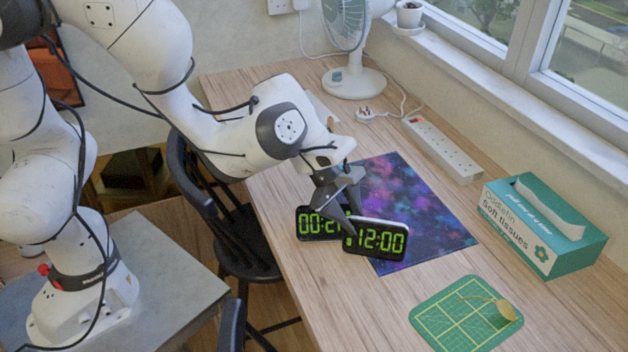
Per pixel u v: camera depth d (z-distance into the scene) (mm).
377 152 1174
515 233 897
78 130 813
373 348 746
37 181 700
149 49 584
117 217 1773
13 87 630
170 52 599
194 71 1497
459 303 811
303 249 914
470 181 1072
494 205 940
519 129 1037
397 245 867
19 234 680
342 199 1027
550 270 828
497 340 755
